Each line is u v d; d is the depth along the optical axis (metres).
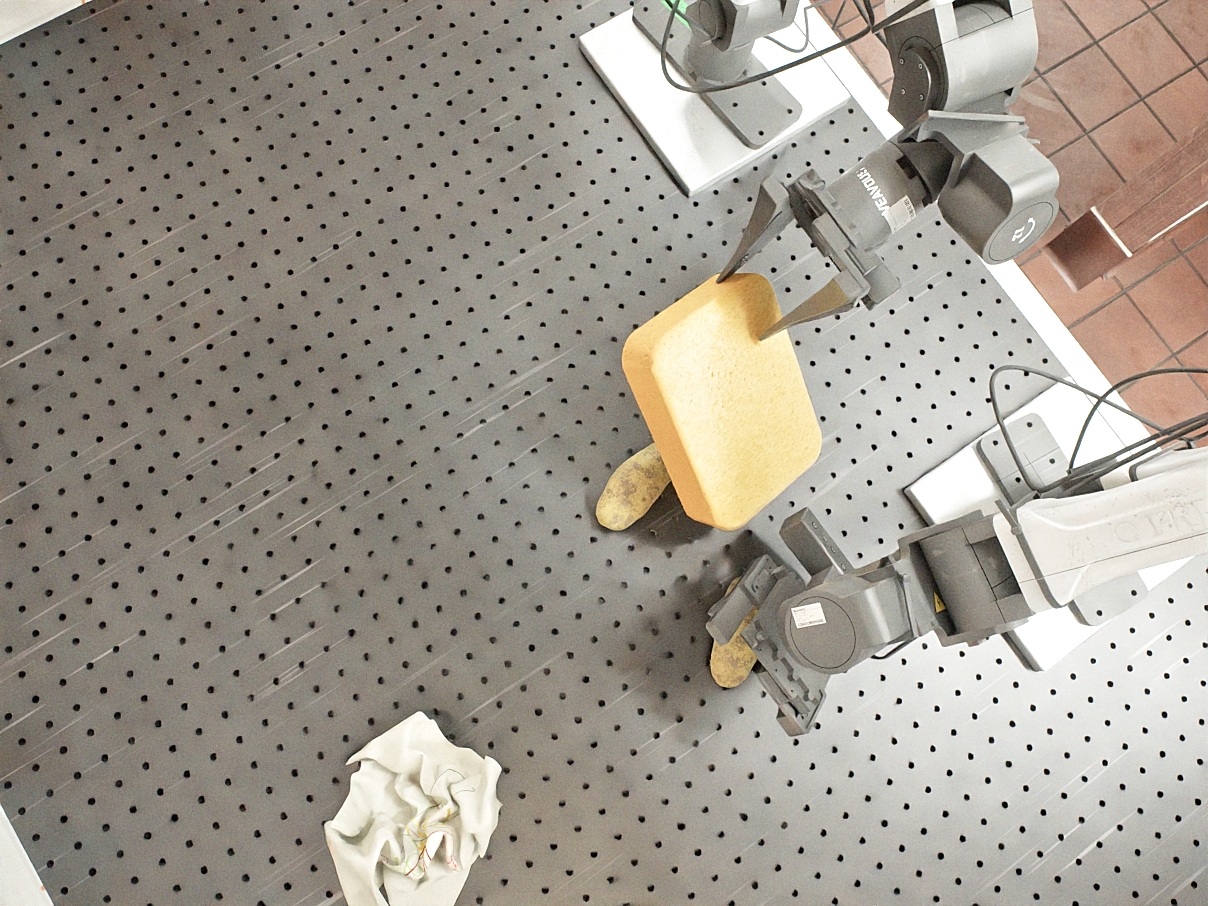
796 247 0.898
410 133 0.897
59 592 0.784
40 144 0.870
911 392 0.874
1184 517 0.485
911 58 0.559
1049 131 1.853
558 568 0.816
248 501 0.811
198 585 0.793
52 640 0.776
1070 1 1.924
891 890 0.777
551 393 0.850
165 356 0.834
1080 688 0.824
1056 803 0.801
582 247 0.883
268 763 0.766
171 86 0.891
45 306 0.837
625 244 0.887
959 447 0.865
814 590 0.582
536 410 0.846
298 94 0.898
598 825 0.772
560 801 0.786
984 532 0.564
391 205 0.880
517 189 0.892
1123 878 0.791
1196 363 1.765
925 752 0.803
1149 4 1.936
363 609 0.798
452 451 0.833
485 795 0.723
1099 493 0.546
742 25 0.777
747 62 0.887
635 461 0.810
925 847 0.786
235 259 0.858
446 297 0.864
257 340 0.843
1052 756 0.809
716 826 0.778
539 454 0.837
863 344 0.881
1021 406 0.883
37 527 0.795
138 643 0.780
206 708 0.772
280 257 0.861
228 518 0.807
